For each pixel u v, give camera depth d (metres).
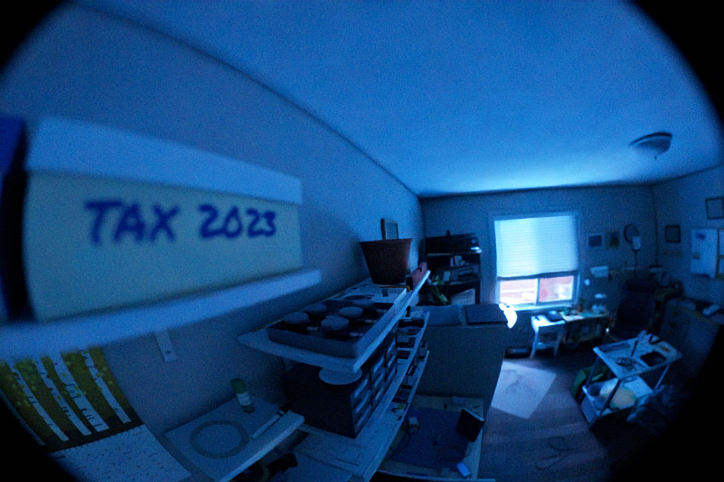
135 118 0.243
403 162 1.379
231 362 0.380
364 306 0.498
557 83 0.408
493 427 1.073
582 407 0.805
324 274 0.740
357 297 0.663
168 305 0.111
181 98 0.315
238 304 0.160
